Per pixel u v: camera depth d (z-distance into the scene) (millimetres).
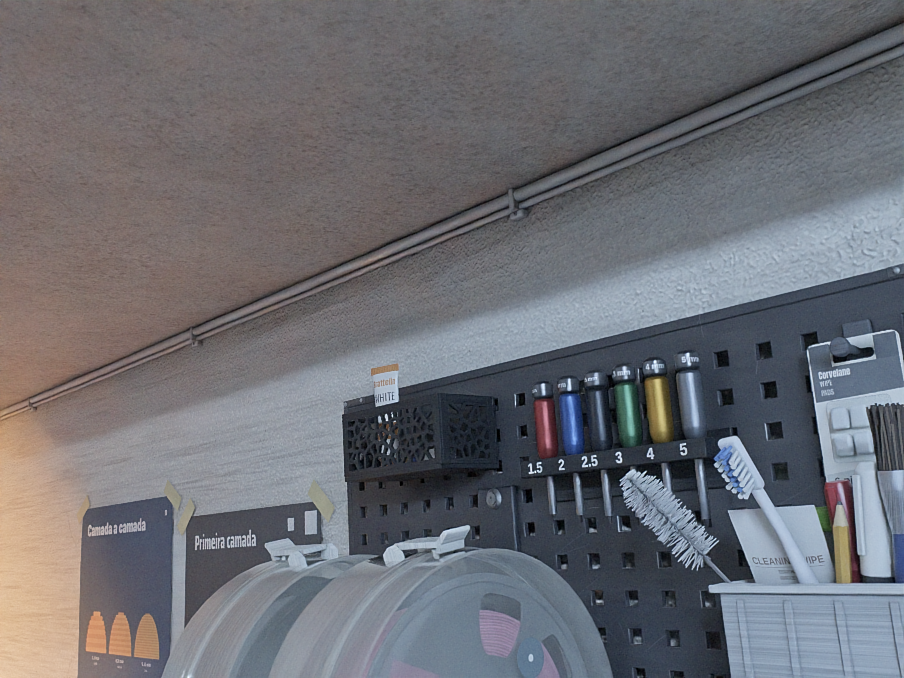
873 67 567
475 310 809
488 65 573
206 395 1160
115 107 599
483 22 525
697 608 593
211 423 1143
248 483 1063
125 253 885
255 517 1038
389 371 808
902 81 553
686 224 655
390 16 514
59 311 1075
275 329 1054
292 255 919
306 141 664
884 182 555
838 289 546
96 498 1381
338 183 744
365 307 930
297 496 985
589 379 642
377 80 583
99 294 1016
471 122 649
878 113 562
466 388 775
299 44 537
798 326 562
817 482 543
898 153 550
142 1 487
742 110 631
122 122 620
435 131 660
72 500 1449
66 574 1435
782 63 593
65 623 1417
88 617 1348
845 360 538
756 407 577
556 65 577
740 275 619
